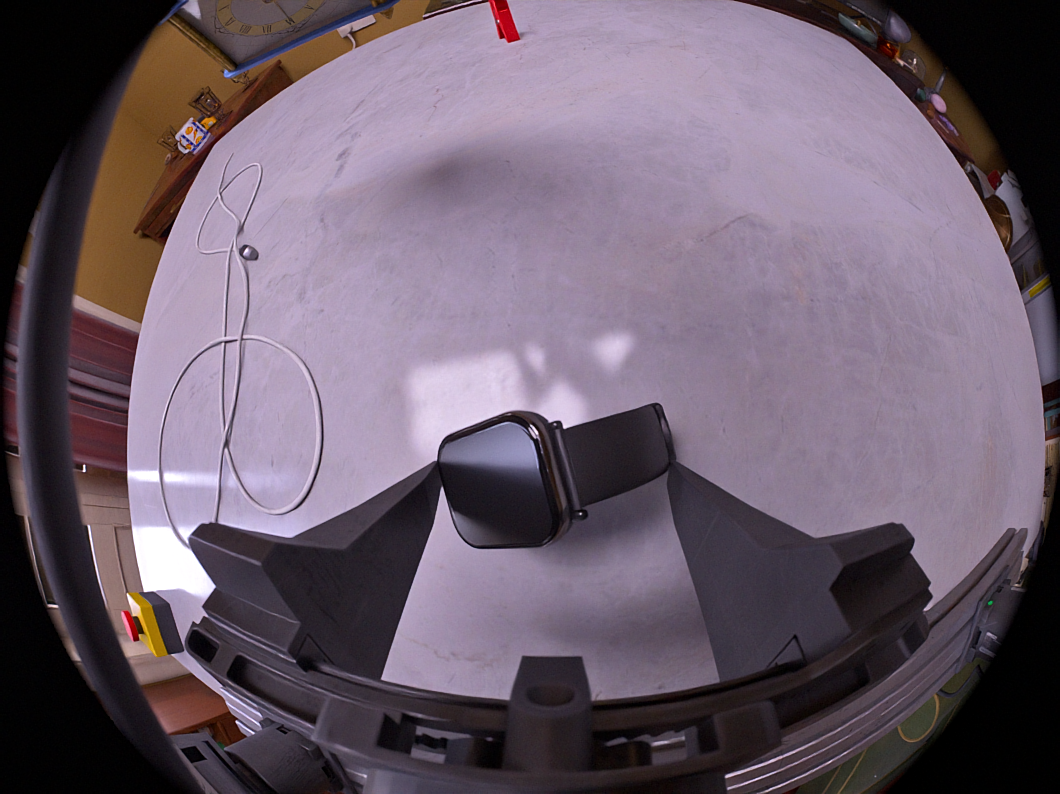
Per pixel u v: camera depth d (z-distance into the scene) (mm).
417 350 204
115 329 526
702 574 91
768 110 197
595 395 182
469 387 194
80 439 358
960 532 109
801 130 188
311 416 210
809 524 148
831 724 82
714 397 171
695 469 167
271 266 248
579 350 187
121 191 449
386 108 267
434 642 171
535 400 187
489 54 262
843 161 177
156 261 725
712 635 81
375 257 224
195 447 234
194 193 358
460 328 201
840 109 186
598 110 219
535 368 190
